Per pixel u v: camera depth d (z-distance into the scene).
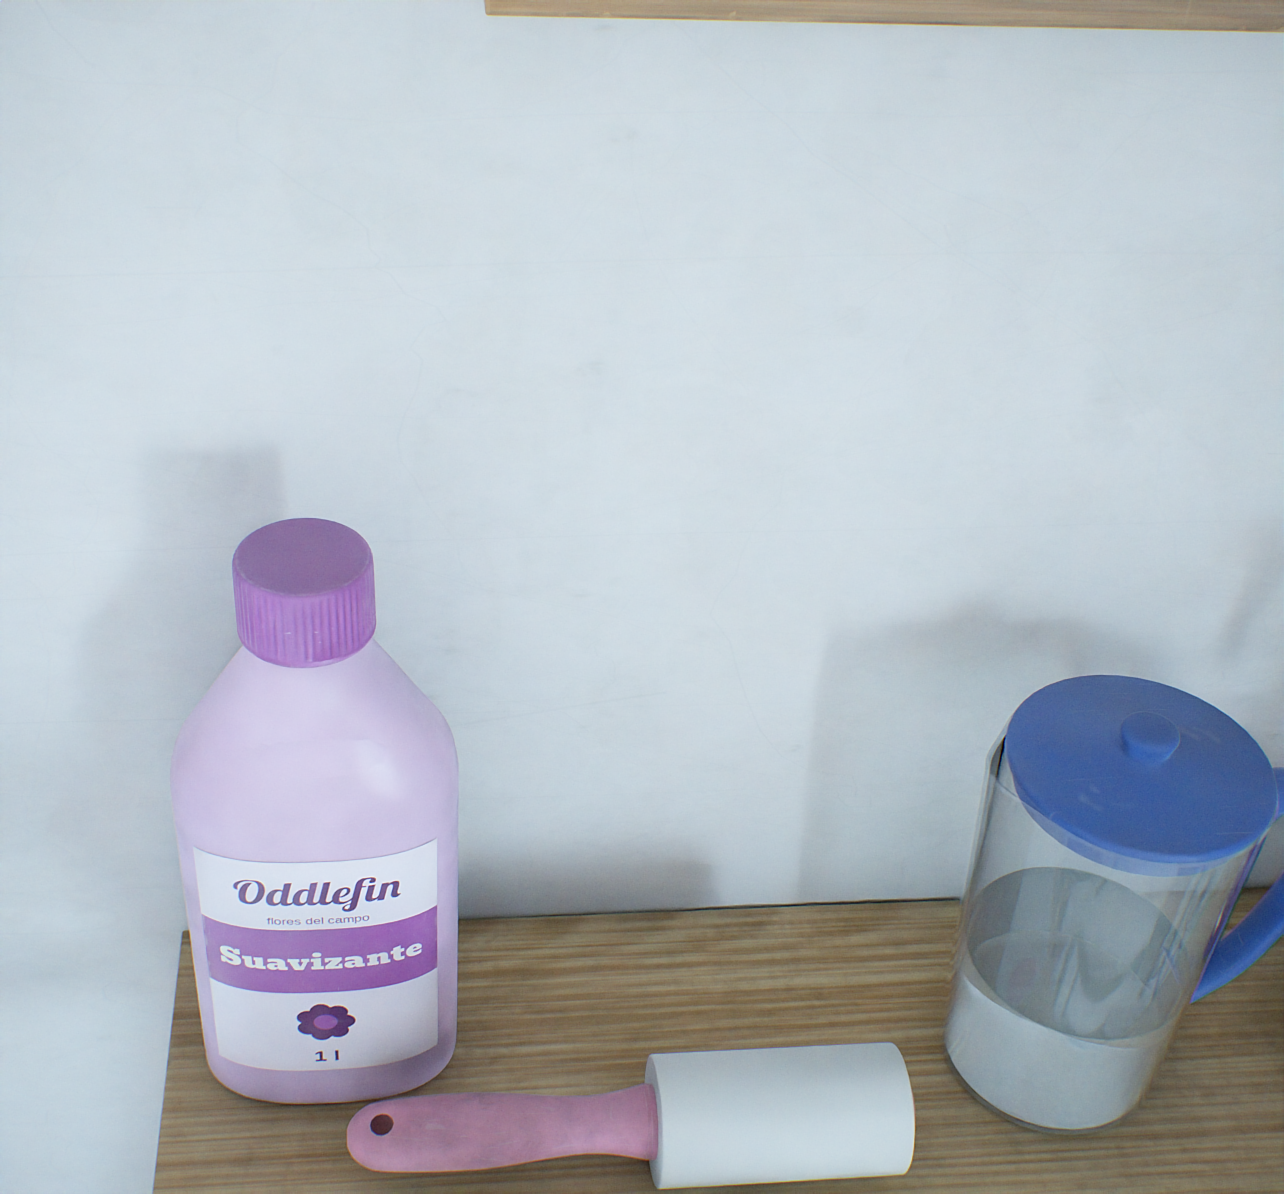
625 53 0.567
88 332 0.607
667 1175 0.680
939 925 0.828
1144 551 0.722
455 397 0.640
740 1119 0.680
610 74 0.571
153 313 0.606
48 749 0.723
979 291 0.636
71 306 0.601
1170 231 0.630
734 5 0.543
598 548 0.690
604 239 0.607
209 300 0.605
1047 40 0.580
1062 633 0.745
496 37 0.559
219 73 0.556
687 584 0.706
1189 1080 0.766
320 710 0.601
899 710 0.762
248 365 0.622
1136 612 0.742
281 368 0.625
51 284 0.595
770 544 0.698
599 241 0.607
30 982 0.809
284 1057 0.701
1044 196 0.615
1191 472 0.699
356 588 0.582
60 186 0.574
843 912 0.830
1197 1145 0.739
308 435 0.643
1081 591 0.731
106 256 0.591
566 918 0.816
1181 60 0.589
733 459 0.670
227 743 0.612
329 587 0.577
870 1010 0.785
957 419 0.670
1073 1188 0.719
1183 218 0.627
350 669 0.602
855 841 0.811
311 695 0.598
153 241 0.589
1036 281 0.636
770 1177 0.690
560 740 0.751
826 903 0.836
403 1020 0.699
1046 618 0.739
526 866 0.798
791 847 0.809
